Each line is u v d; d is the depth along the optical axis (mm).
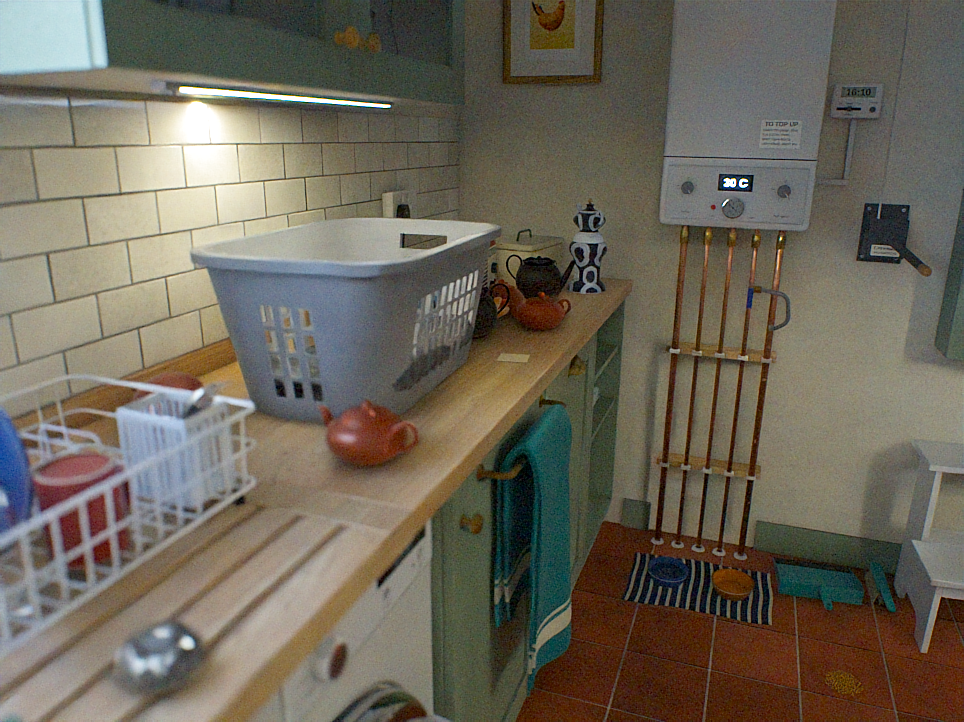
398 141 2024
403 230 1557
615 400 2475
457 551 1115
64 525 701
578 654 1966
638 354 2445
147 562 770
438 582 1123
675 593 2230
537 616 1294
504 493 1247
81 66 745
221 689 593
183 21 826
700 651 1978
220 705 576
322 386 1118
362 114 1826
